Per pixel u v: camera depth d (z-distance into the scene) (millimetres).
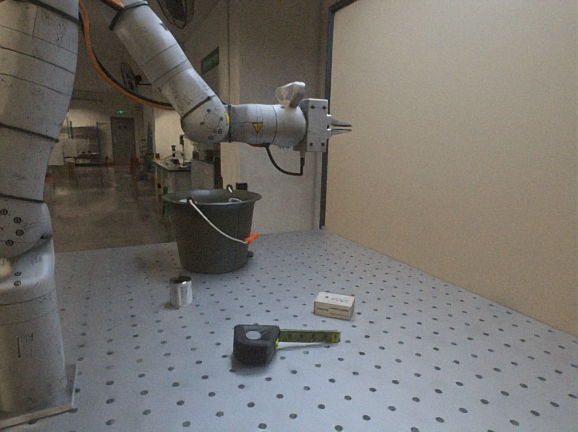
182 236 1155
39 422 554
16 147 482
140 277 1132
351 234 1603
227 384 647
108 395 613
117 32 554
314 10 2664
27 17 461
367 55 1417
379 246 1438
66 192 8144
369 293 1053
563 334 847
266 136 656
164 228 5132
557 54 830
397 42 1269
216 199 1362
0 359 540
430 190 1186
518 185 928
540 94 867
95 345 758
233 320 878
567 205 832
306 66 2726
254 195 1286
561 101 829
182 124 606
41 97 484
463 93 1050
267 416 574
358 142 1509
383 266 1284
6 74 466
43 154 504
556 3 827
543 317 897
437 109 1137
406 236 1300
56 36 480
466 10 1024
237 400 608
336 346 776
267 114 645
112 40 7160
